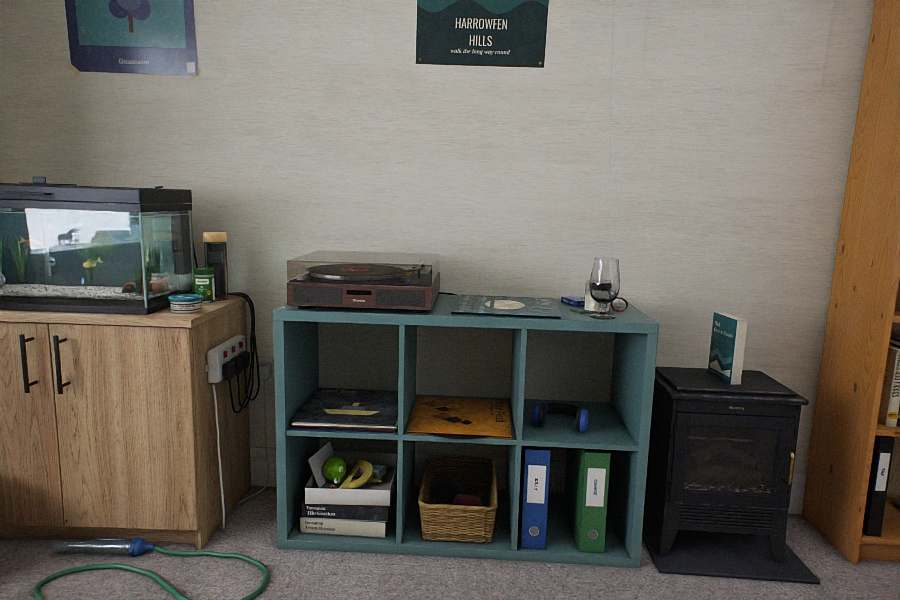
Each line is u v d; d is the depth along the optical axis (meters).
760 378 1.899
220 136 2.053
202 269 1.908
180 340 1.719
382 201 2.062
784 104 1.948
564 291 2.084
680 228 2.028
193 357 1.746
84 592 1.655
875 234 1.809
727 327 1.842
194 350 1.749
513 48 1.957
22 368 1.710
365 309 1.777
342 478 2.000
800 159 1.974
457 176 2.036
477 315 1.727
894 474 2.109
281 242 2.103
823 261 2.025
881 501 1.854
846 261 1.940
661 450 1.873
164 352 1.728
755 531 1.832
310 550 1.853
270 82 2.014
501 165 2.022
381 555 1.835
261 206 2.085
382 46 1.977
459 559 1.825
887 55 1.797
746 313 2.066
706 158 1.986
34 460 1.803
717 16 1.914
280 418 1.786
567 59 1.956
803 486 2.144
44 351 1.744
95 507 1.820
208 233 1.955
